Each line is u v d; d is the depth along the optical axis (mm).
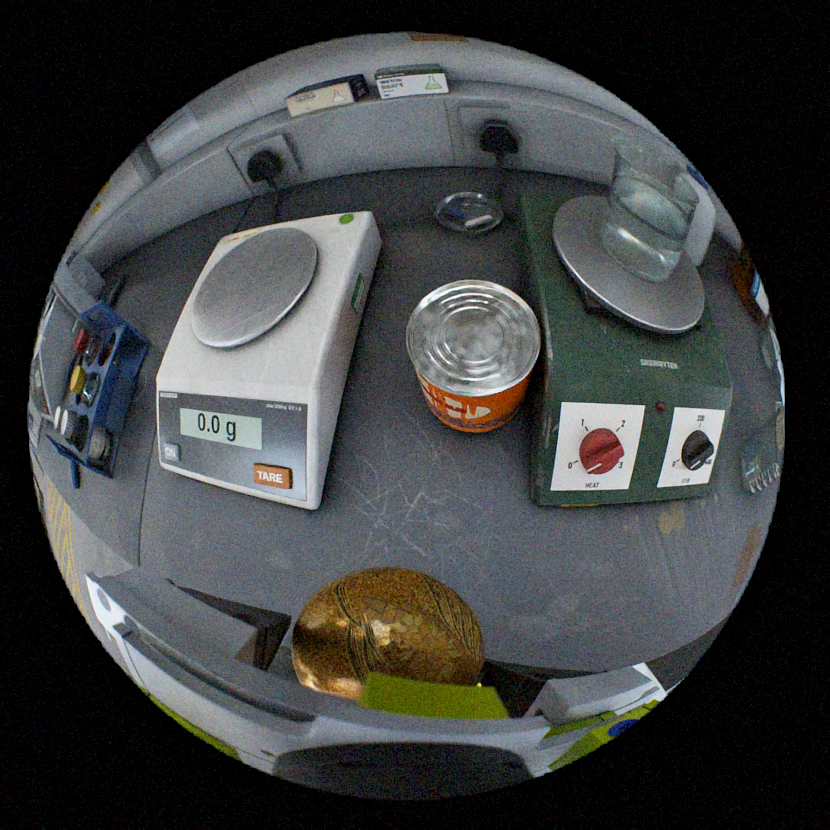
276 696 51
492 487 270
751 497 201
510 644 226
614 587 223
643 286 198
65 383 433
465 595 246
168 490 320
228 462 279
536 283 234
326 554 274
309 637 117
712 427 190
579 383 206
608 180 348
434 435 291
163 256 484
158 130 279
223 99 301
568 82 242
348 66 293
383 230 379
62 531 1478
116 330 349
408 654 114
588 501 232
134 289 476
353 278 293
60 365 406
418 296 338
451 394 217
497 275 331
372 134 360
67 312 396
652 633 196
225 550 288
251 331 269
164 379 290
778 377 216
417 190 397
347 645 114
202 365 282
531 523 255
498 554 252
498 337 223
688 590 199
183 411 287
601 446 208
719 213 246
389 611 122
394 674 109
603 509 246
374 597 126
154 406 362
